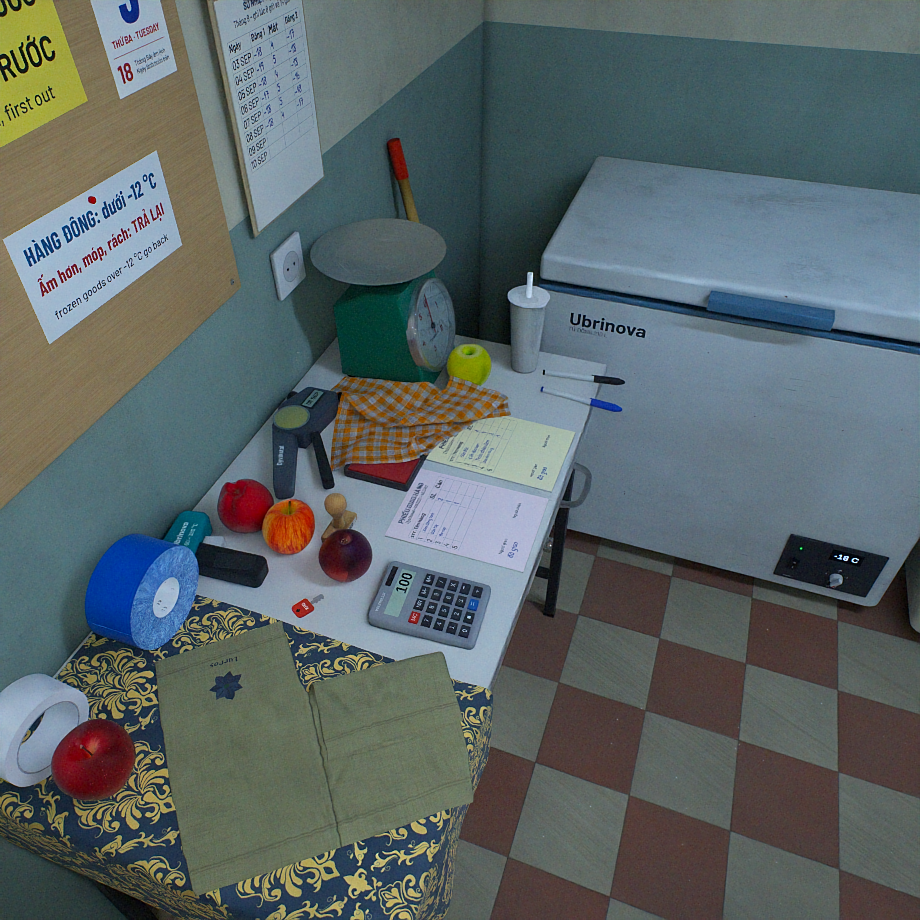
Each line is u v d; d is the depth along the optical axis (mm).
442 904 887
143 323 945
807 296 1408
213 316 1099
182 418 1085
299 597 1036
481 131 2045
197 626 1003
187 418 1096
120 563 913
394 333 1281
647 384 1654
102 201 838
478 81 1932
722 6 1683
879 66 1656
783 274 1462
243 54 1003
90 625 922
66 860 888
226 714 909
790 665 1804
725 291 1450
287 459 1192
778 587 1969
